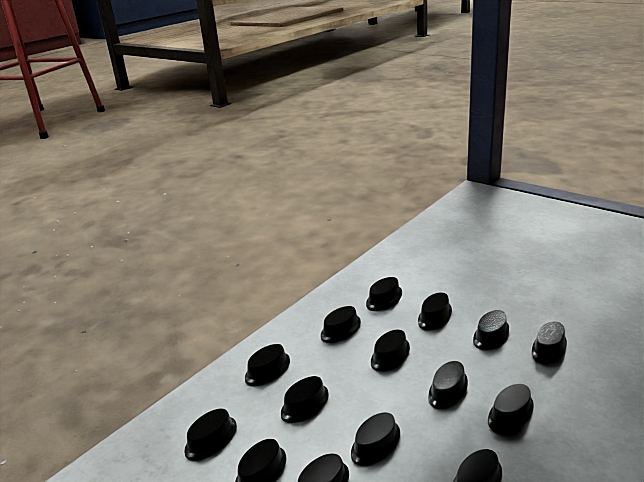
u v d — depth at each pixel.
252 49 2.175
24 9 3.451
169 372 0.859
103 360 0.895
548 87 2.034
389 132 1.733
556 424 0.473
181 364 0.873
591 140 1.555
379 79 2.307
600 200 0.820
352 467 0.453
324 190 1.397
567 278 0.657
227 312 0.983
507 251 0.718
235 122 1.943
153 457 0.476
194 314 0.985
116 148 1.802
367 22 3.603
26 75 1.883
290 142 1.722
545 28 3.016
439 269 0.694
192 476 0.456
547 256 0.701
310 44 3.089
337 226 1.228
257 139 1.770
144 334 0.946
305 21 2.536
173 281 1.084
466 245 0.739
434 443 0.467
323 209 1.305
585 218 0.777
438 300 0.608
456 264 0.701
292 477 0.449
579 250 0.707
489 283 0.660
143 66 2.926
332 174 1.480
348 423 0.493
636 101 1.826
